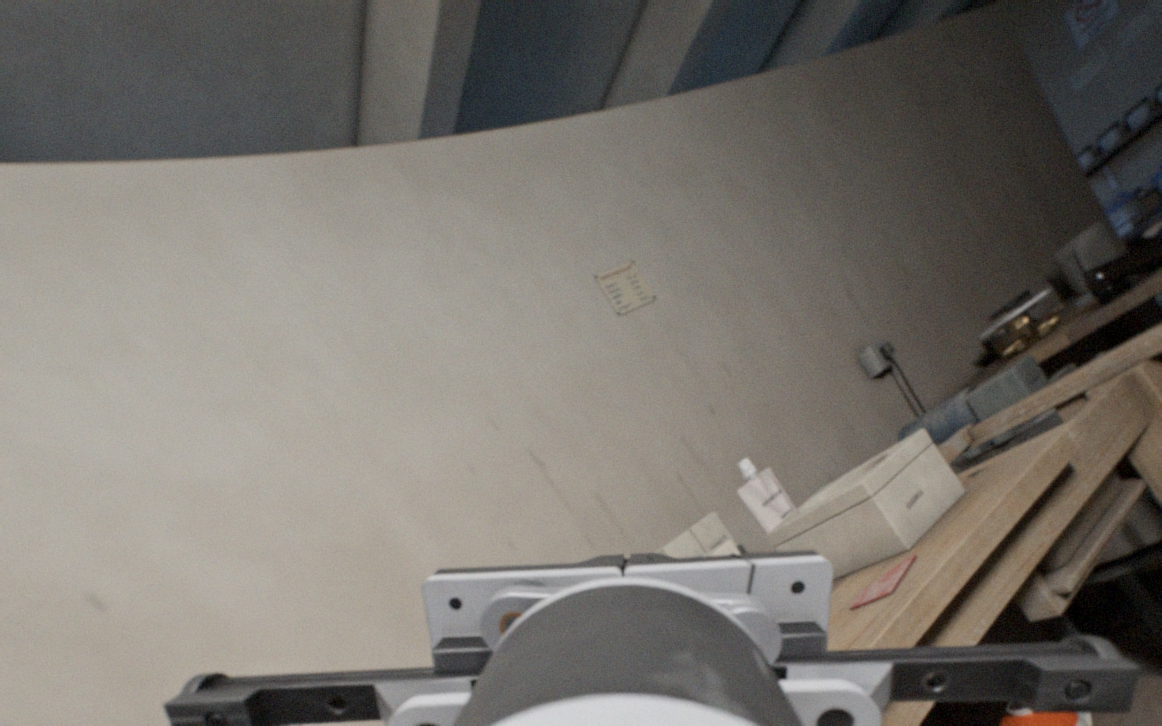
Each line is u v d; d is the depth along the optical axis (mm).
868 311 2073
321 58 1768
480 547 1198
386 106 1853
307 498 1071
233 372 1074
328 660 1018
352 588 1065
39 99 1522
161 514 971
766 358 1777
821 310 1955
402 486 1156
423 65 1697
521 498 1272
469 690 120
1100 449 1034
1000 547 844
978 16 2881
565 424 1378
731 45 2877
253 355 1097
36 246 1003
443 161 1398
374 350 1204
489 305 1361
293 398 1108
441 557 1154
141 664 912
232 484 1025
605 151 1655
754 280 1833
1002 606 810
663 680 65
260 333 1113
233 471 1031
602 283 1538
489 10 1962
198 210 1124
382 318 1230
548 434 1348
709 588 128
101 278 1028
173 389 1027
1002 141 2771
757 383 1733
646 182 1704
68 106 1556
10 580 880
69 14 1440
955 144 2583
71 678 878
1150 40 3980
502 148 1489
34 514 909
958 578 696
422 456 1191
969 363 2285
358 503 1109
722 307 1738
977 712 1651
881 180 2282
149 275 1060
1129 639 1936
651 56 2397
